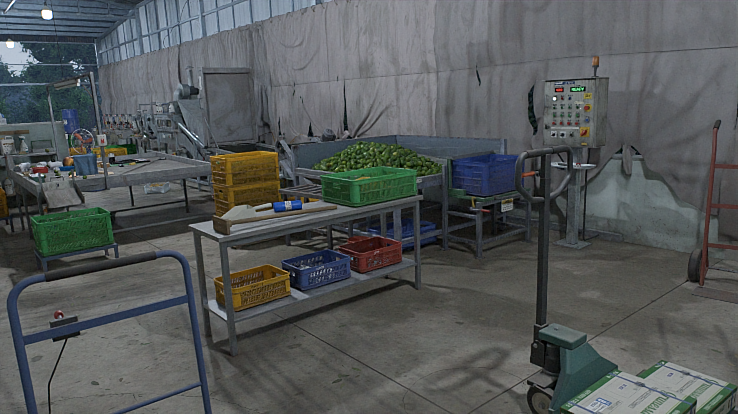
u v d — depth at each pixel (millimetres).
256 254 5259
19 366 1644
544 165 2256
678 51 4454
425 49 6626
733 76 4154
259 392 2761
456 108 6364
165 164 7098
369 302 3904
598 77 4532
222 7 10901
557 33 5232
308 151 6019
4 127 8220
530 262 4649
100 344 3404
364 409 2569
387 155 5389
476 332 3340
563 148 2316
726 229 4354
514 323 3445
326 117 8477
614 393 1999
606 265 4484
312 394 2720
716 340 3101
